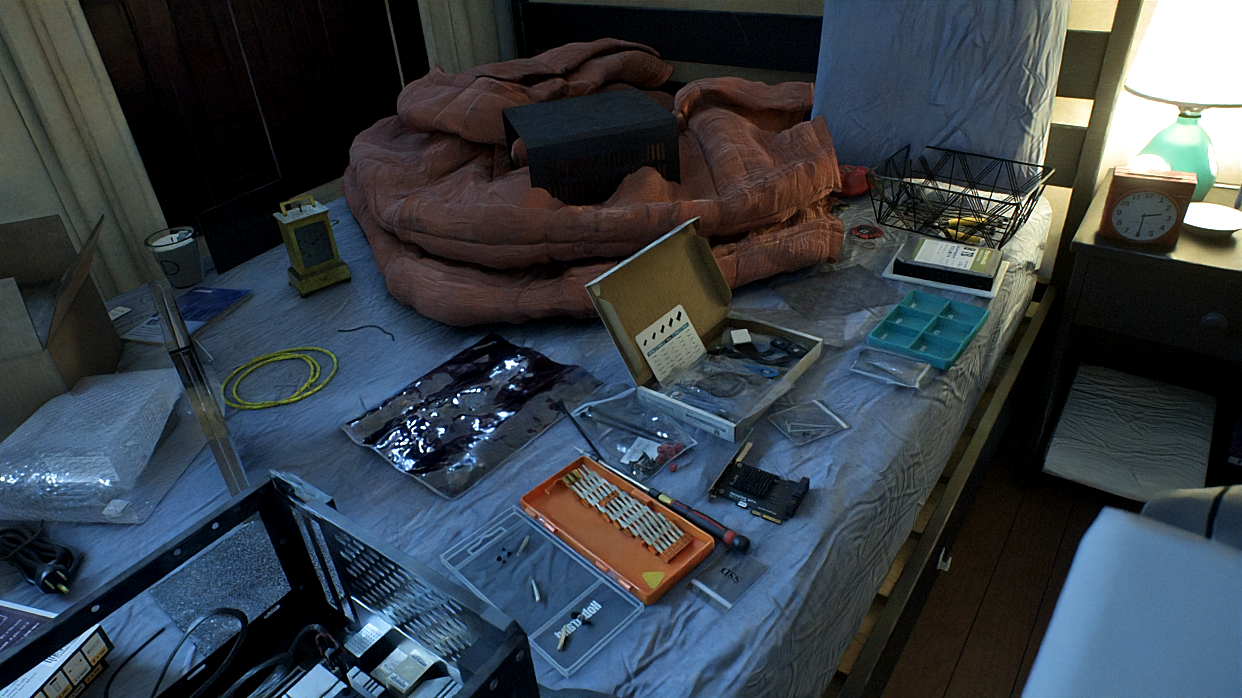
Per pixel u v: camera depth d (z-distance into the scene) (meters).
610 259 1.270
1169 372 1.663
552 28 2.107
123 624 0.795
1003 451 1.703
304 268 1.355
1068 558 1.449
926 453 1.031
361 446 1.010
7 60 1.391
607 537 0.843
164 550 0.474
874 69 1.490
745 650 0.716
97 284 1.614
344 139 2.231
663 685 0.693
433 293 1.182
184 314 1.338
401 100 1.569
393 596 0.490
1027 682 1.250
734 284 1.224
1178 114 1.351
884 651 0.963
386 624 0.521
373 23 2.206
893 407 0.994
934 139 1.472
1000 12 1.343
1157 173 1.237
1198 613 0.131
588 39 2.055
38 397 1.035
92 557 0.879
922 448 0.999
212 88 1.897
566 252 1.192
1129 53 1.396
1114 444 1.515
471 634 0.444
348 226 1.625
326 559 0.844
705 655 0.715
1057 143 1.517
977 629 1.339
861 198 1.545
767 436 0.965
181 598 0.813
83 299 1.152
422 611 0.473
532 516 0.859
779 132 1.514
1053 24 1.333
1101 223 1.296
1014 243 1.347
